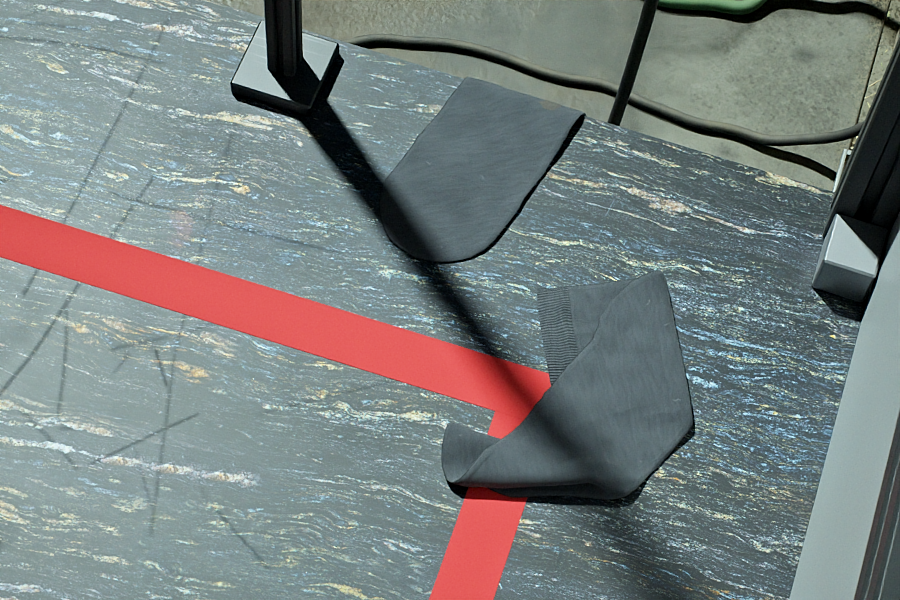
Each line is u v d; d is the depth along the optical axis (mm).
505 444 1216
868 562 590
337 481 1213
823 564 1067
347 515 1202
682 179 1335
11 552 1180
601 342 1265
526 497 1214
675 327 1268
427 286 1284
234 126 1339
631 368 1256
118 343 1253
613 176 1334
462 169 1323
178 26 1378
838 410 1253
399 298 1279
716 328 1279
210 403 1235
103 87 1349
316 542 1193
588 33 2333
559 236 1308
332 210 1310
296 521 1199
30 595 1167
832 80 2319
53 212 1298
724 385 1259
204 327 1261
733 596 1189
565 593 1184
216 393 1239
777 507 1219
